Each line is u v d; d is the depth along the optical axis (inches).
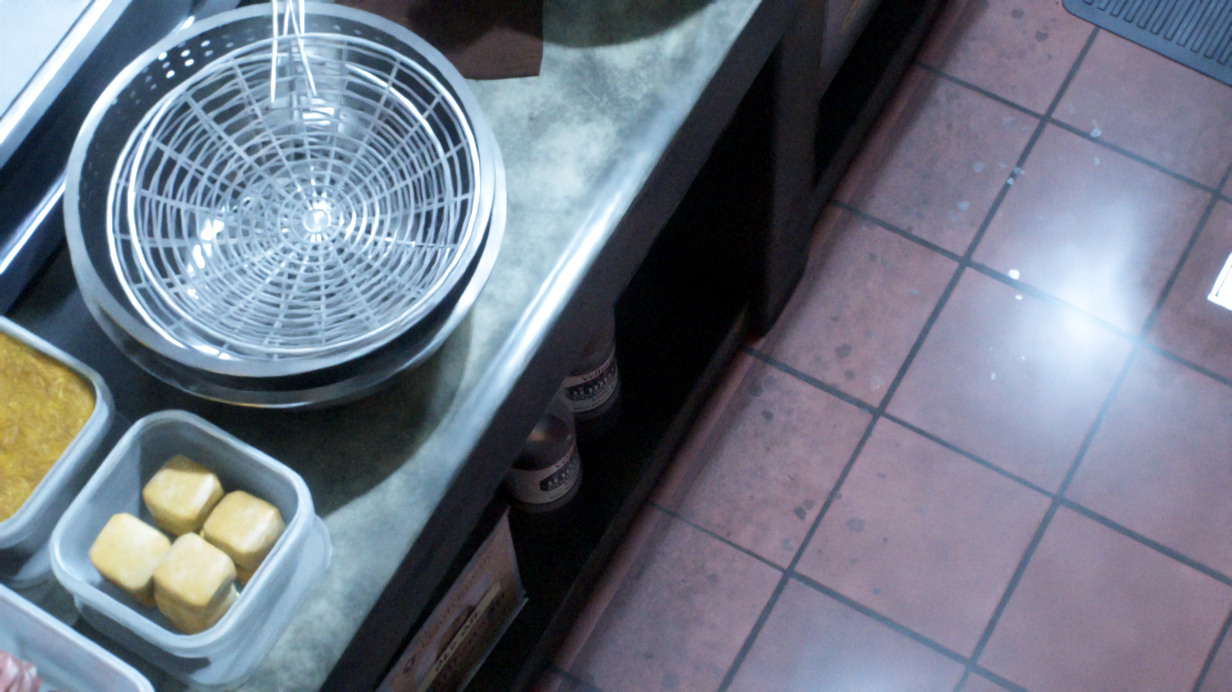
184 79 62.35
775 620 91.70
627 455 91.55
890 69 99.29
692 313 94.15
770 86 79.68
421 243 59.01
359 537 60.89
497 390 62.59
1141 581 91.90
